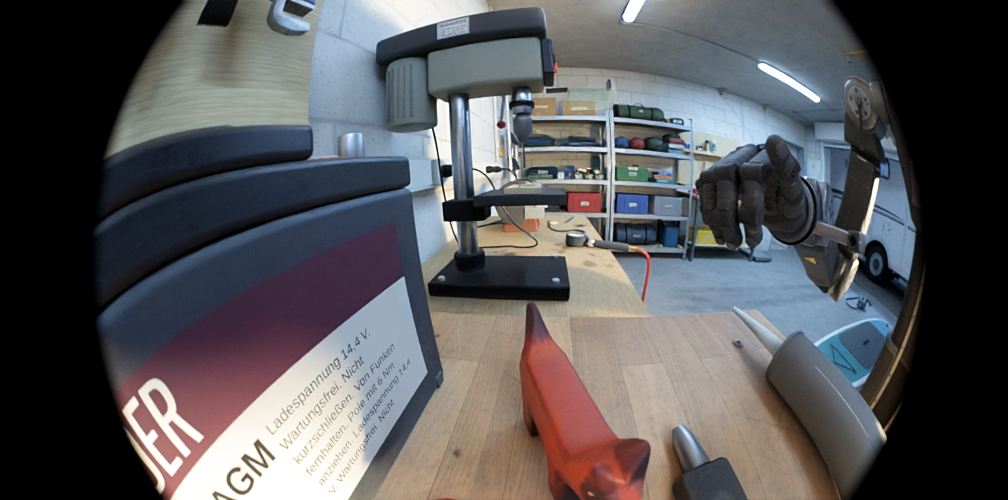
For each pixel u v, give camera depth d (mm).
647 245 3092
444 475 120
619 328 260
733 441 103
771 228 136
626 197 2846
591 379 195
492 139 1755
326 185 88
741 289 2010
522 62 418
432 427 156
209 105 112
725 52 1394
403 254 150
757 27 728
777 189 102
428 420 162
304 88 263
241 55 124
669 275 2507
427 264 786
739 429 110
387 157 129
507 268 629
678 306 1903
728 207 105
